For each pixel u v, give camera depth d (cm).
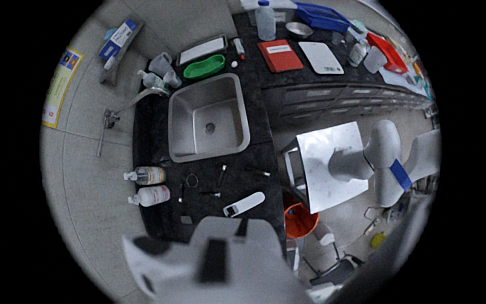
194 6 28.7
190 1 25.2
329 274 54.3
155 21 28.8
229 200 43.5
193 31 43.7
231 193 43.7
